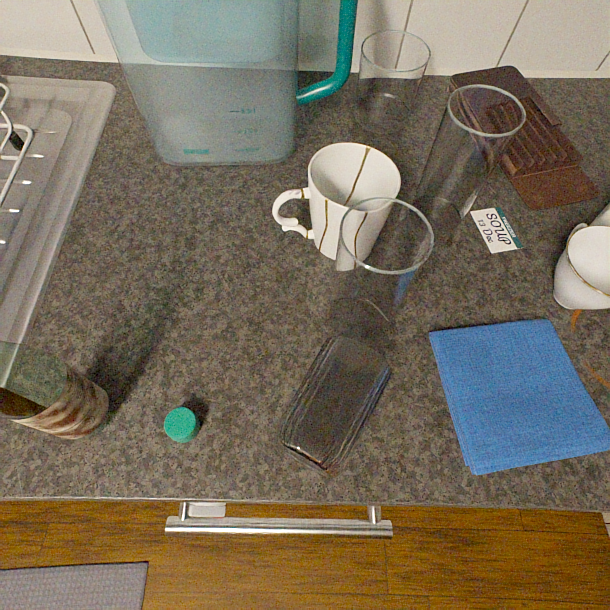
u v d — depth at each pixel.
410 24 0.560
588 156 0.541
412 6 0.541
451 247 0.465
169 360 0.393
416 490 0.344
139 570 1.057
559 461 0.358
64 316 0.411
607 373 0.398
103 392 0.352
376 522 0.513
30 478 0.341
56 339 0.400
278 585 1.054
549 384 0.381
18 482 0.339
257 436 0.361
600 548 1.116
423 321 0.420
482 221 0.483
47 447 0.353
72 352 0.394
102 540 1.092
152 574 1.059
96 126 0.537
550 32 0.570
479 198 0.501
